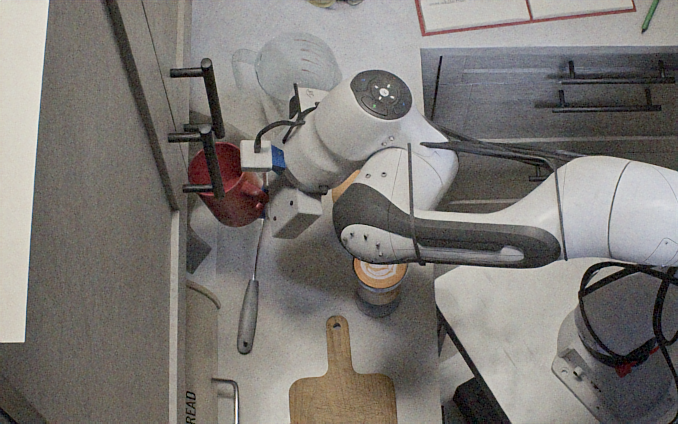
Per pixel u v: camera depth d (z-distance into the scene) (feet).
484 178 8.656
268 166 4.998
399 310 6.143
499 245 4.426
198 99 6.573
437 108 7.588
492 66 7.170
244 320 6.046
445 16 6.721
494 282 6.715
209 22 6.750
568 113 7.756
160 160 3.985
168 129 4.107
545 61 7.128
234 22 6.750
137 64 3.432
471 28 6.733
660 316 5.087
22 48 1.871
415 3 6.792
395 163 4.683
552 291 6.697
